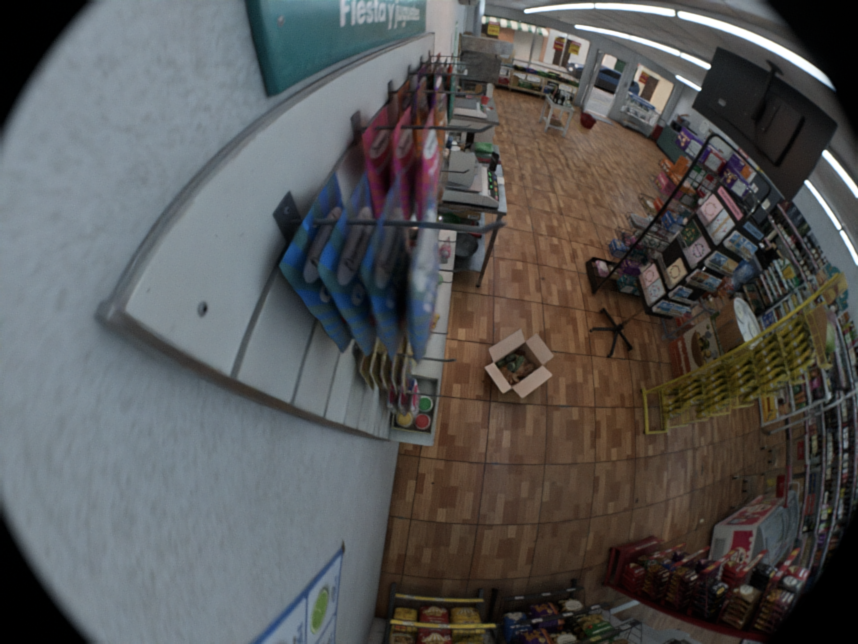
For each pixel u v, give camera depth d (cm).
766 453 132.8
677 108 400.7
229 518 14.1
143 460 7.6
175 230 8.6
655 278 140.3
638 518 137.1
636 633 49.8
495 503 153.4
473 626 76.8
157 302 8.2
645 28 98.9
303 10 9.6
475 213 232.8
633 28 124.8
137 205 6.8
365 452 66.7
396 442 150.9
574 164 352.8
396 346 27.3
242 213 13.3
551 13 261.1
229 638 7.2
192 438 11.9
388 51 28.5
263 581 16.0
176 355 9.4
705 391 115.8
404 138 28.4
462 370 197.1
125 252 6.8
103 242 5.4
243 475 17.1
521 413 182.8
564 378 195.0
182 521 9.2
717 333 142.4
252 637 9.9
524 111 461.3
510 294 228.7
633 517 138.3
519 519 147.3
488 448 171.5
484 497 155.6
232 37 6.9
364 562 72.6
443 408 184.1
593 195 313.5
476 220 238.8
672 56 146.7
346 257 19.3
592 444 170.3
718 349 139.5
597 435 173.3
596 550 129.4
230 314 13.9
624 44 293.1
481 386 191.9
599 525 139.4
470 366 198.7
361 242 21.0
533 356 190.1
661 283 134.6
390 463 130.4
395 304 21.9
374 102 30.0
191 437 11.8
